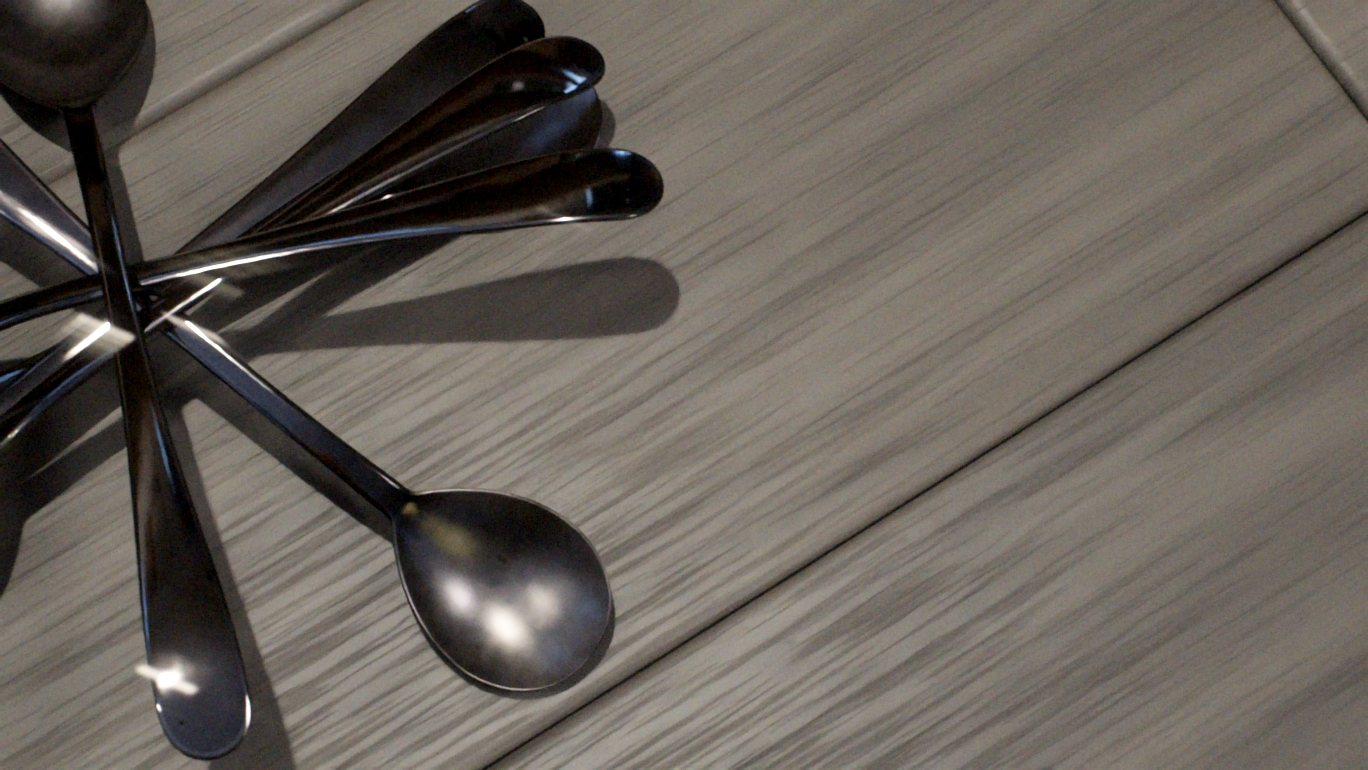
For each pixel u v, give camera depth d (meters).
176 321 0.399
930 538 0.409
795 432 0.415
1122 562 0.408
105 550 0.411
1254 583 0.406
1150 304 0.421
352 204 0.401
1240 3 0.436
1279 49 0.434
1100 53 0.434
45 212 0.402
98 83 0.423
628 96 0.433
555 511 0.412
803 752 0.400
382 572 0.409
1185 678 0.402
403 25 0.437
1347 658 0.403
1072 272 0.423
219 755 0.362
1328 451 0.413
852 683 0.403
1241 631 0.404
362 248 0.425
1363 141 0.429
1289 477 0.411
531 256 0.425
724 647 0.405
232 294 0.423
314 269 0.424
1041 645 0.404
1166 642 0.404
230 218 0.408
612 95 0.433
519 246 0.425
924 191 0.427
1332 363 0.417
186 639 0.365
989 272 0.423
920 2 0.437
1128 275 0.422
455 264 0.424
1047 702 0.401
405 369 0.419
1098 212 0.426
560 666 0.401
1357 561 0.407
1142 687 0.402
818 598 0.407
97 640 0.407
